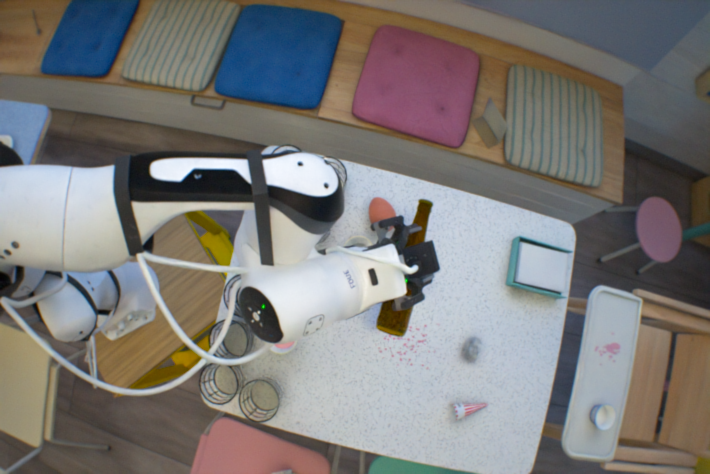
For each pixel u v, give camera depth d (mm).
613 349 833
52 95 1546
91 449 1543
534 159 1197
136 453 1543
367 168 931
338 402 857
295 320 447
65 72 1290
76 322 638
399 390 859
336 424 850
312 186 433
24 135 965
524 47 1297
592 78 1285
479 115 1262
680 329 995
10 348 1152
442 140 1221
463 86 1230
